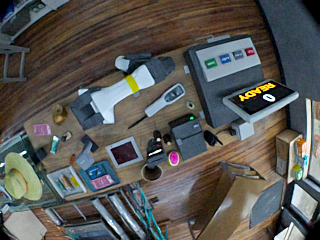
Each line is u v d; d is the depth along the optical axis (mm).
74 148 896
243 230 2611
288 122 2044
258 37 1731
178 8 1590
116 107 864
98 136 892
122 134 901
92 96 407
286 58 1622
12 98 1629
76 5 1461
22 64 1428
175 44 1696
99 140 898
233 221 1867
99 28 1575
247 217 2498
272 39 1711
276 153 2187
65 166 918
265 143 2110
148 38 1657
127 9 1549
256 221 2586
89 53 1634
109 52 1656
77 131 874
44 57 1573
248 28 1695
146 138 918
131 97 859
